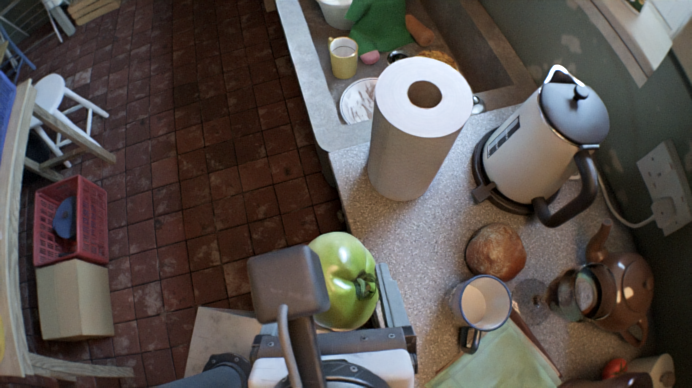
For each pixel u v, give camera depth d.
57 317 1.148
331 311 0.270
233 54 1.933
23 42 2.250
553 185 0.495
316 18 1.080
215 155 1.678
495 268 0.504
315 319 0.285
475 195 0.559
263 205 1.570
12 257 0.780
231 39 1.983
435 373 0.492
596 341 0.488
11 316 0.673
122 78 1.916
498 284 0.458
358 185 0.616
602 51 0.525
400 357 0.158
